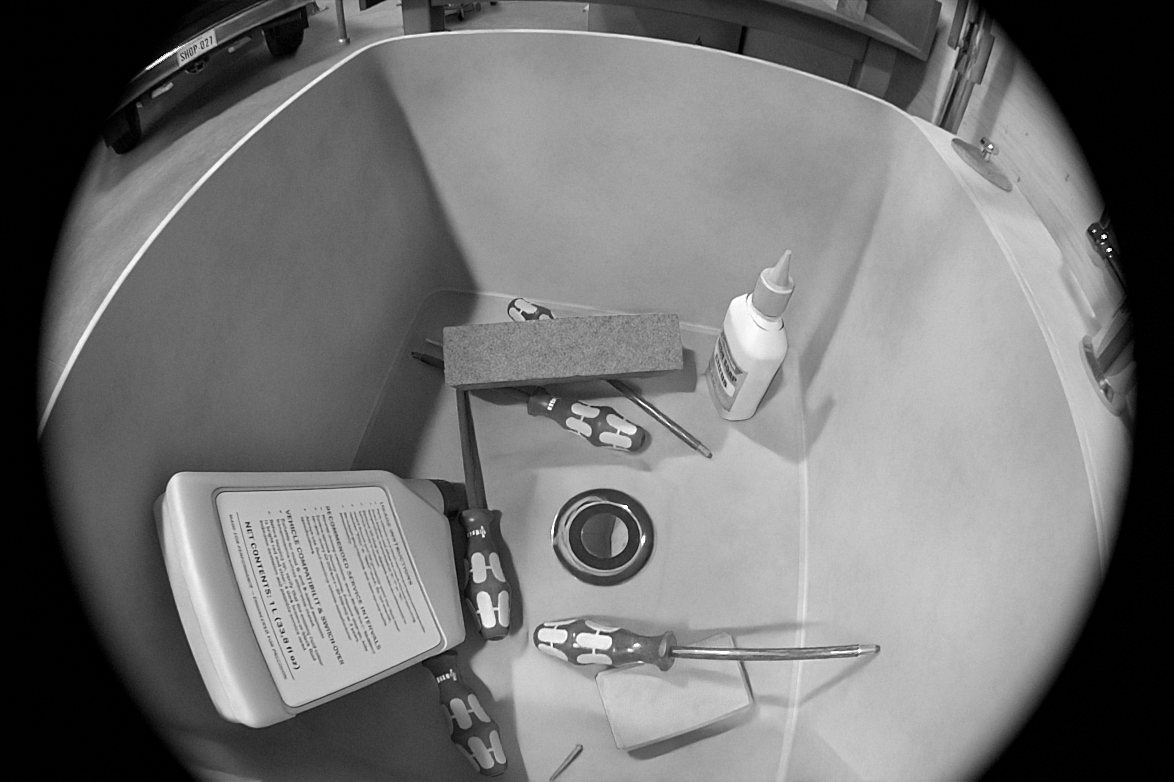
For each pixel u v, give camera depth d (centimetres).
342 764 26.7
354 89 34.0
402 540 32.4
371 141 39.3
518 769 31.1
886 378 34.7
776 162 39.5
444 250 53.9
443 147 43.6
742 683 33.3
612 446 45.9
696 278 51.7
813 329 51.3
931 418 27.6
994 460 20.3
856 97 32.3
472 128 41.7
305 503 26.4
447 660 34.0
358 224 40.8
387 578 29.4
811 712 31.3
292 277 33.0
